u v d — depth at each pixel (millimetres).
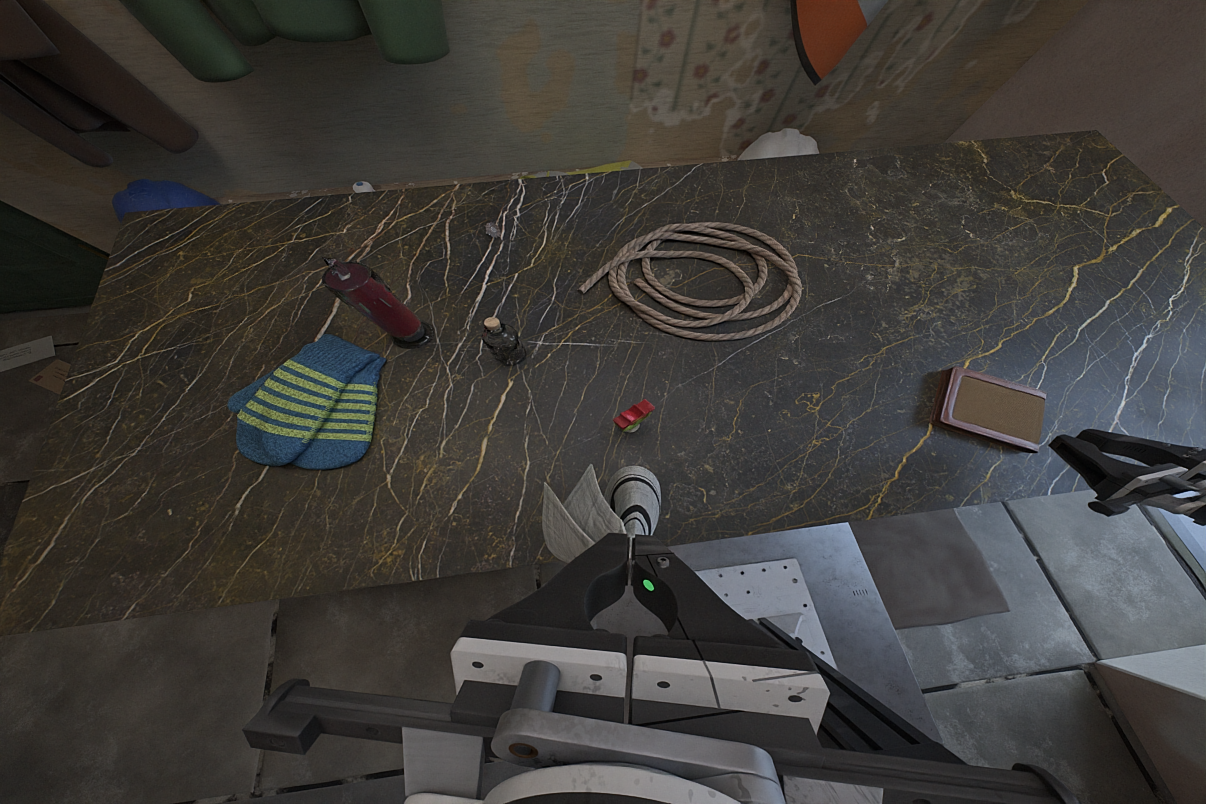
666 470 422
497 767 870
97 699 917
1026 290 517
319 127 810
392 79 737
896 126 983
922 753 281
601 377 465
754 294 505
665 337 487
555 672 89
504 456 427
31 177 841
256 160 865
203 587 376
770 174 602
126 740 887
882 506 407
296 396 410
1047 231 557
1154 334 490
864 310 504
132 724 899
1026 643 965
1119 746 886
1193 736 802
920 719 537
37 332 1312
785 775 80
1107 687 930
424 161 919
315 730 91
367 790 854
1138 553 1046
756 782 68
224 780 860
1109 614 989
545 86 783
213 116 763
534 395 456
